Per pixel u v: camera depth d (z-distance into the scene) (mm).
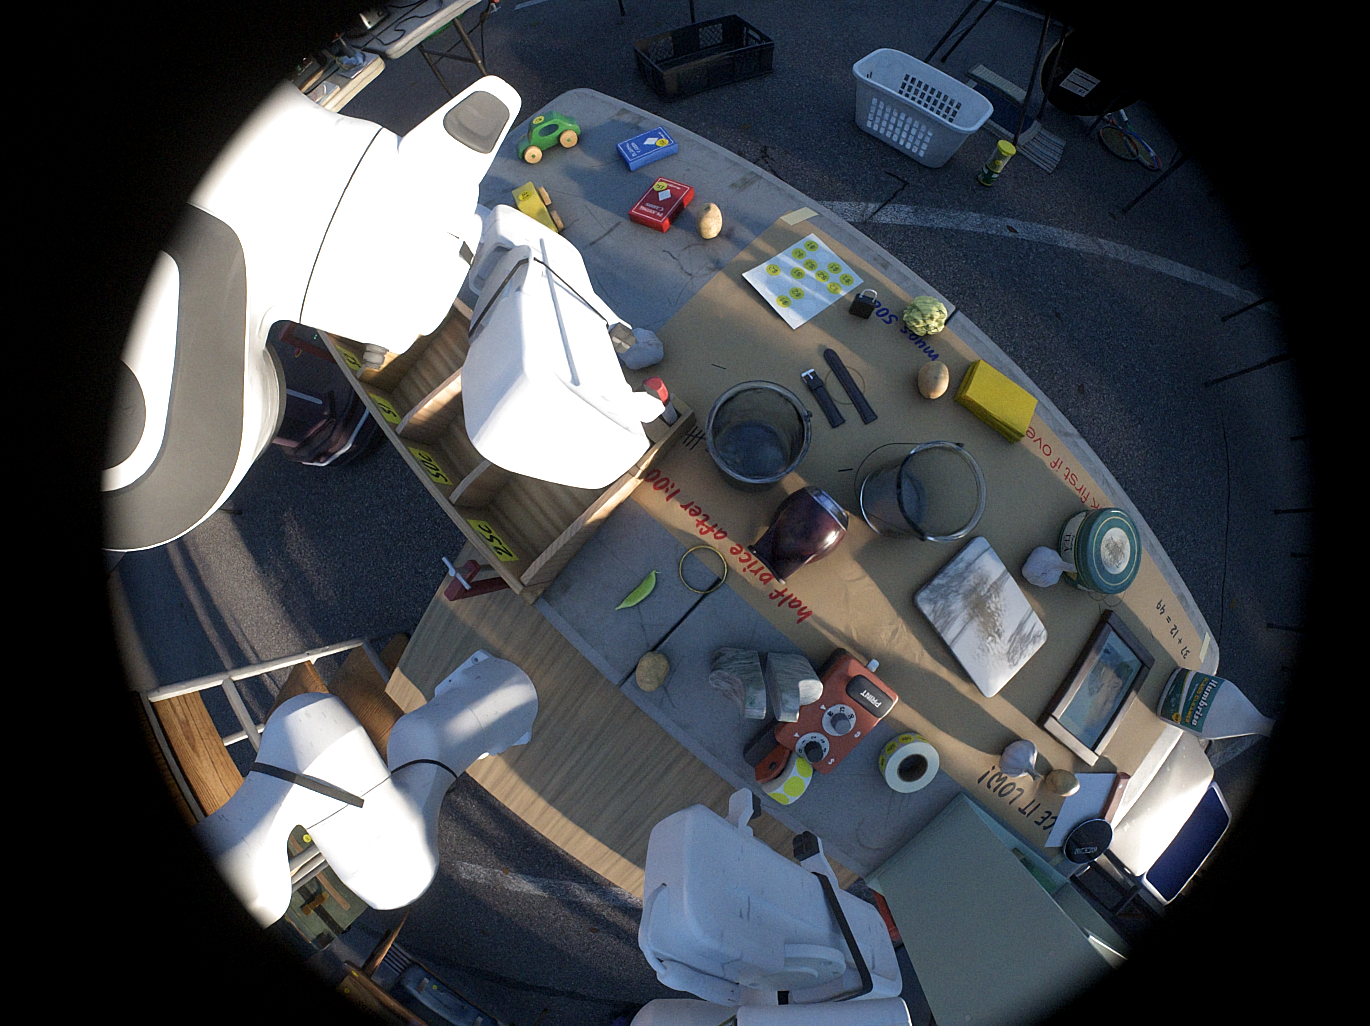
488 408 140
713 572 495
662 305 519
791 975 134
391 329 123
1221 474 1121
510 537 497
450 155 104
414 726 387
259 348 96
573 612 502
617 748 594
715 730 484
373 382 482
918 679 472
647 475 506
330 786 244
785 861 191
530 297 143
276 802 194
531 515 500
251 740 532
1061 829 436
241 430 81
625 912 1173
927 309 451
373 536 1308
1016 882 285
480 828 1222
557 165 548
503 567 421
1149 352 1176
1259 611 1059
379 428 1264
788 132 1313
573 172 544
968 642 456
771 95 1332
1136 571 401
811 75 1332
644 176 535
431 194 102
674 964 111
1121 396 1178
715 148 533
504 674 578
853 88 1317
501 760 603
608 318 255
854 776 469
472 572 402
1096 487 470
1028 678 462
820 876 198
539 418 139
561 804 593
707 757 482
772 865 181
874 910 200
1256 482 1097
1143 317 1185
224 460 77
